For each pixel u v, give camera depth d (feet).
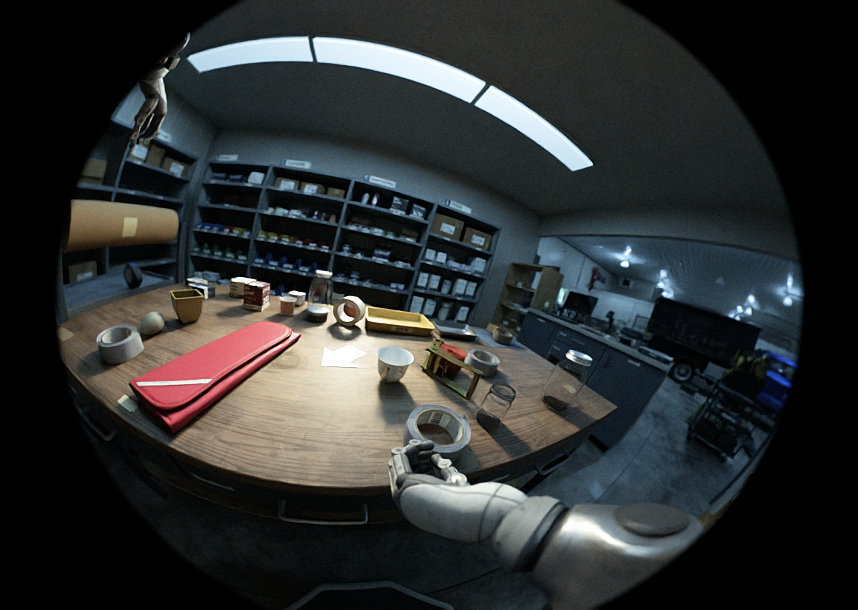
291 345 1.453
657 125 1.421
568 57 1.164
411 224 7.216
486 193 8.224
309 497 0.544
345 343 1.801
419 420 0.995
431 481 0.376
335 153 5.957
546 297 7.937
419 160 6.978
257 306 1.823
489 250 7.848
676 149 1.560
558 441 1.002
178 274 1.547
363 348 1.809
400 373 1.328
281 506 0.466
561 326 5.939
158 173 1.785
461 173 7.476
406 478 0.402
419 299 7.257
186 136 2.341
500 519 0.232
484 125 4.072
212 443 0.415
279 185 4.785
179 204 3.150
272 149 5.058
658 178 2.774
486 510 0.258
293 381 1.063
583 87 1.689
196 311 1.095
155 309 0.890
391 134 5.381
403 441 0.866
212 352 0.831
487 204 8.398
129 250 1.868
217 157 3.416
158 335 0.703
